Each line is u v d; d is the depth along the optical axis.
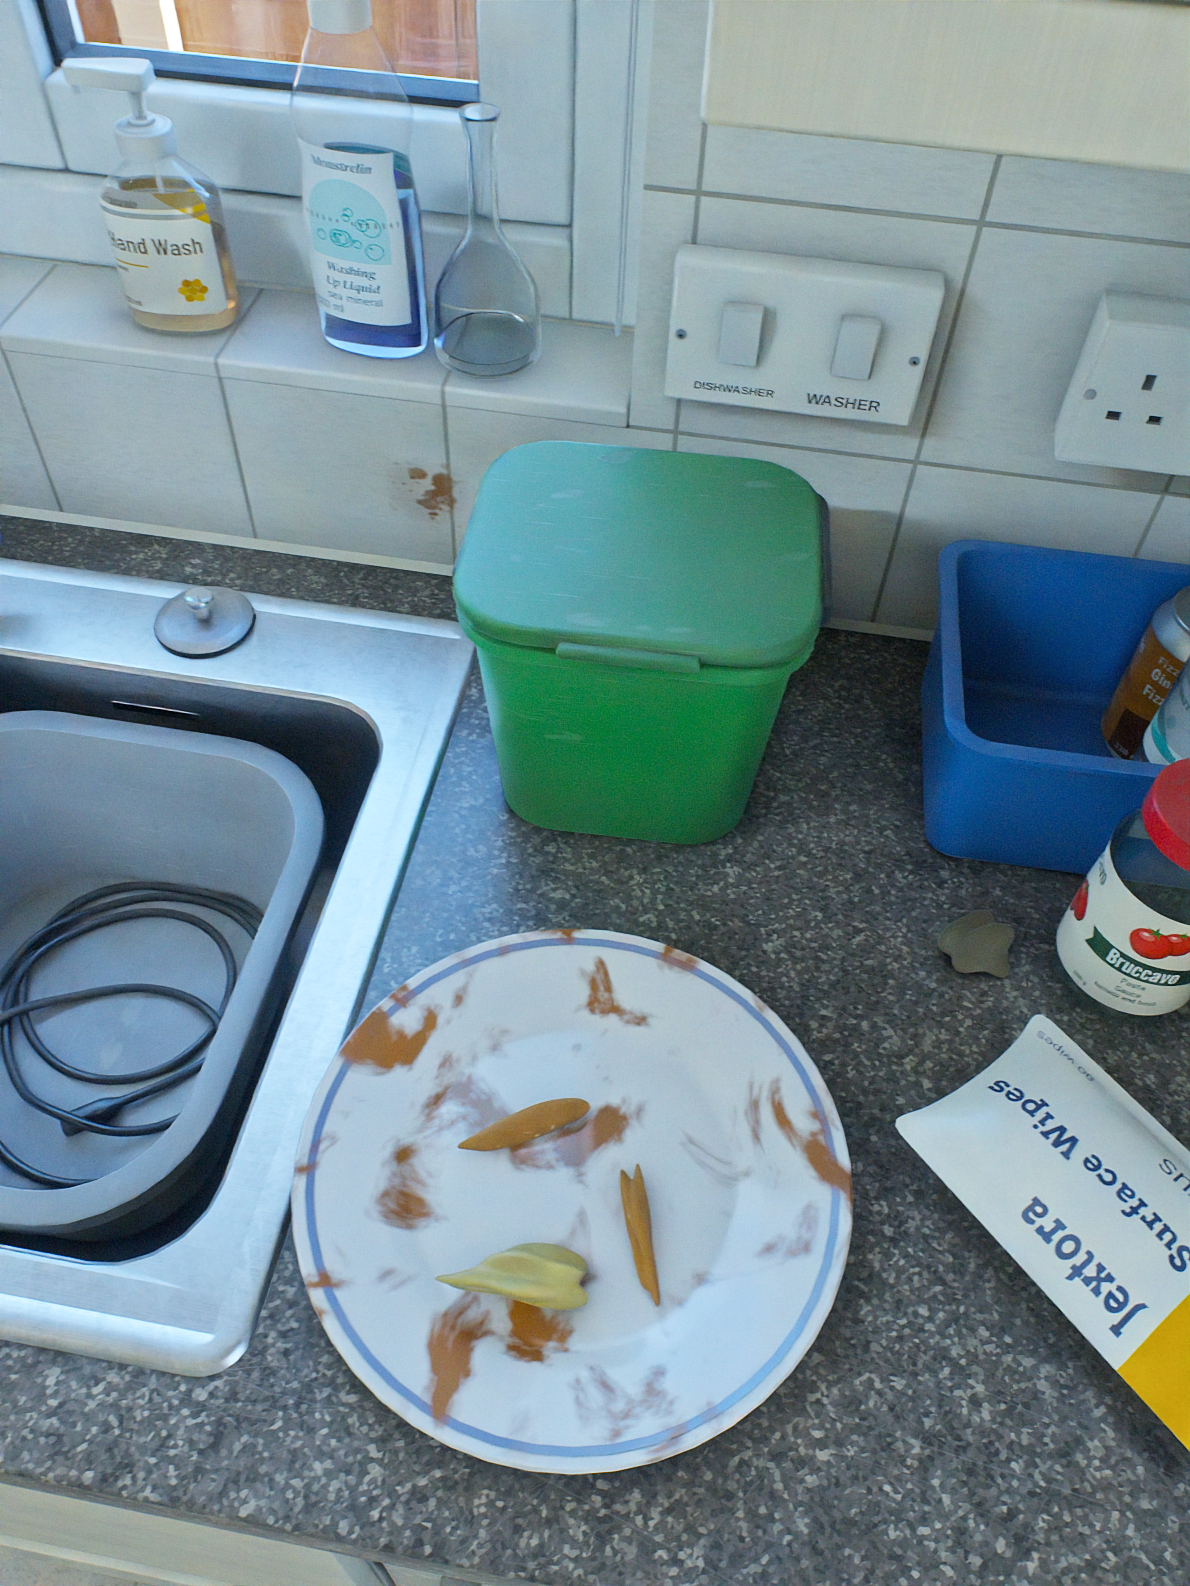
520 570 0.634
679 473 0.689
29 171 0.842
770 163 0.652
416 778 0.775
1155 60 0.317
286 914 0.748
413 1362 0.546
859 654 0.863
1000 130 0.336
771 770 0.793
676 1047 0.657
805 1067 0.637
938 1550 0.520
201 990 0.868
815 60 0.331
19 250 0.872
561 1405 0.538
